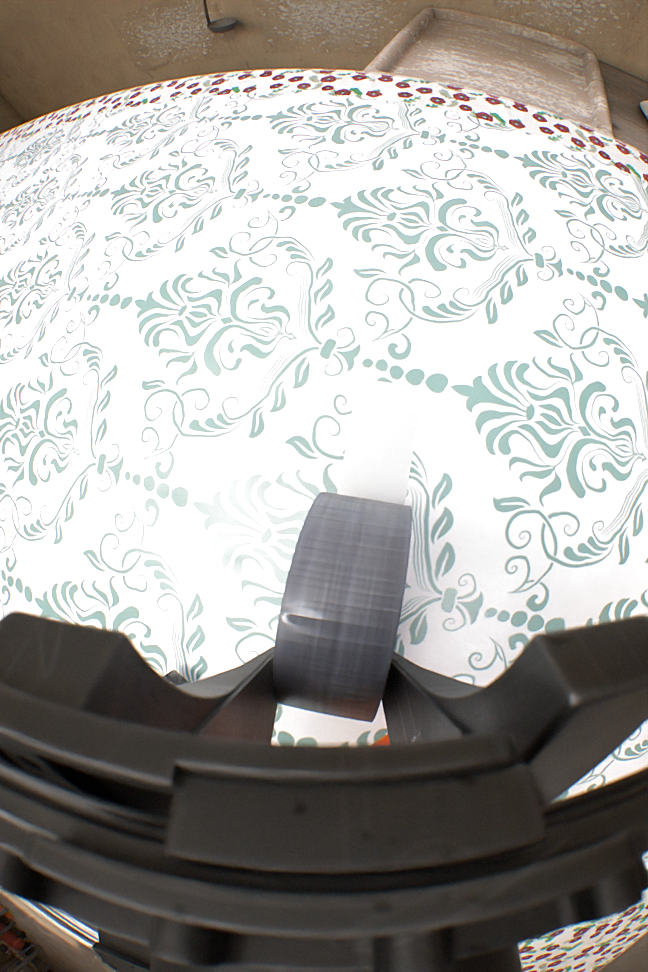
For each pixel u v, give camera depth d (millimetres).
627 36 352
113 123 269
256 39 690
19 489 210
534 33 425
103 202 244
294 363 204
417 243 211
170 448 202
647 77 439
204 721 57
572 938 122
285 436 200
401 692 98
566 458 186
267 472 197
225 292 215
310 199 222
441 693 73
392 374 201
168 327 213
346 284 210
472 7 463
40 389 216
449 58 433
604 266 201
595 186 211
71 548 202
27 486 210
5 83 670
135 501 202
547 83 412
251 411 204
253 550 194
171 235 227
